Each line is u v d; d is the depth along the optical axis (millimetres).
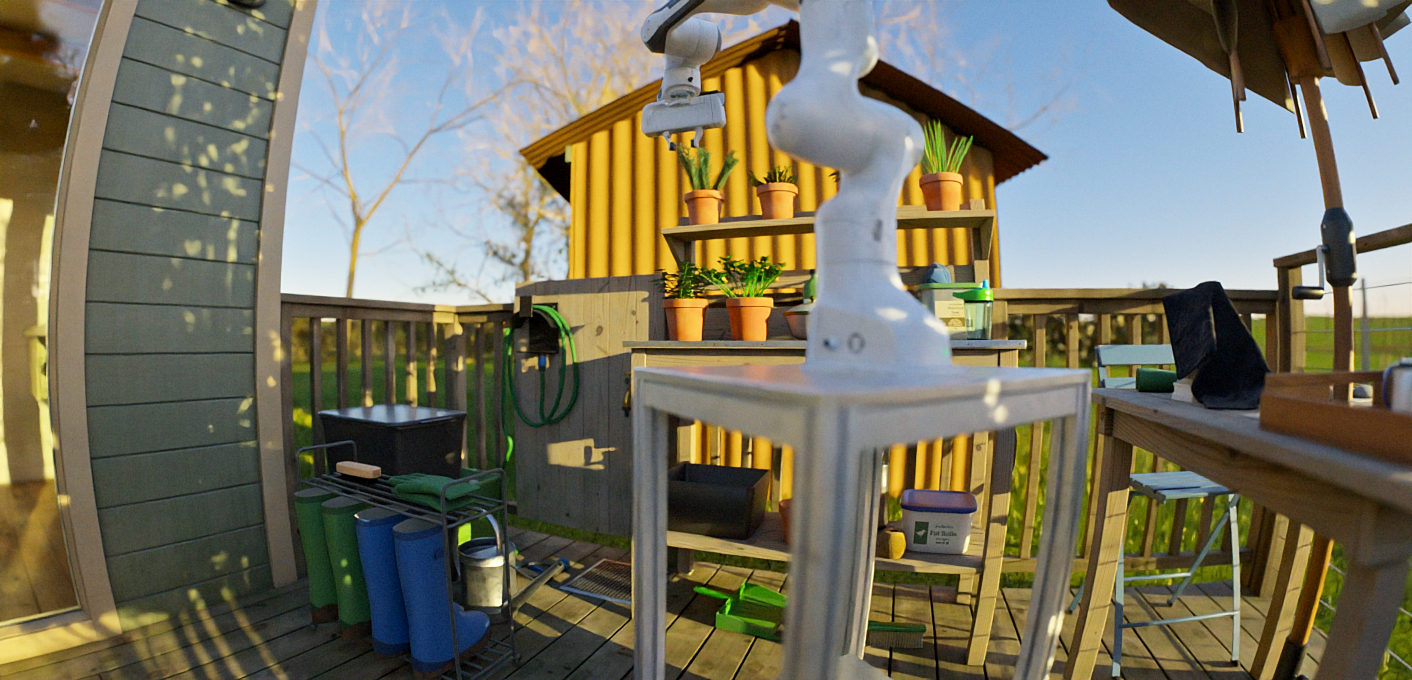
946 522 1256
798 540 446
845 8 663
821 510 421
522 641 1385
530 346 2182
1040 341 1450
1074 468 572
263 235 1538
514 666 1253
